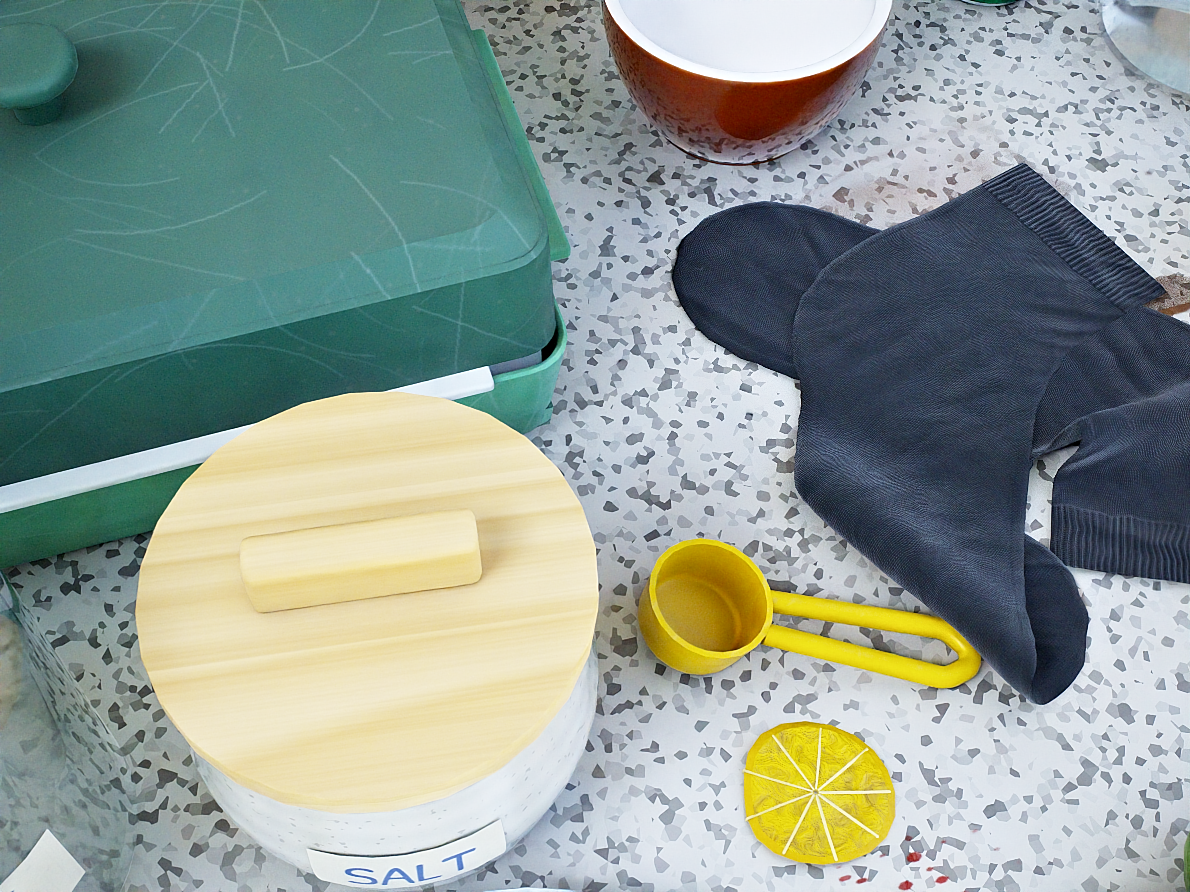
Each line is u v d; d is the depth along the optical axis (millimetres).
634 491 536
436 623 391
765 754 479
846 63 562
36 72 463
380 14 512
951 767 480
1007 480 533
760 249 594
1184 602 513
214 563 400
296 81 494
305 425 424
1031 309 575
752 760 478
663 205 610
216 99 490
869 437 546
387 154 476
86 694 492
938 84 649
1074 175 621
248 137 480
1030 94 647
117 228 459
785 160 624
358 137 480
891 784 476
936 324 571
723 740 485
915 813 472
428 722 376
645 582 516
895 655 488
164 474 488
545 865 463
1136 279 587
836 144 629
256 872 461
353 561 378
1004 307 576
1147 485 535
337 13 512
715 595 508
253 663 384
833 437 545
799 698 493
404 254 457
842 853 462
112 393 453
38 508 483
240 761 370
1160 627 508
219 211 463
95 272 450
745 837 468
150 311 444
